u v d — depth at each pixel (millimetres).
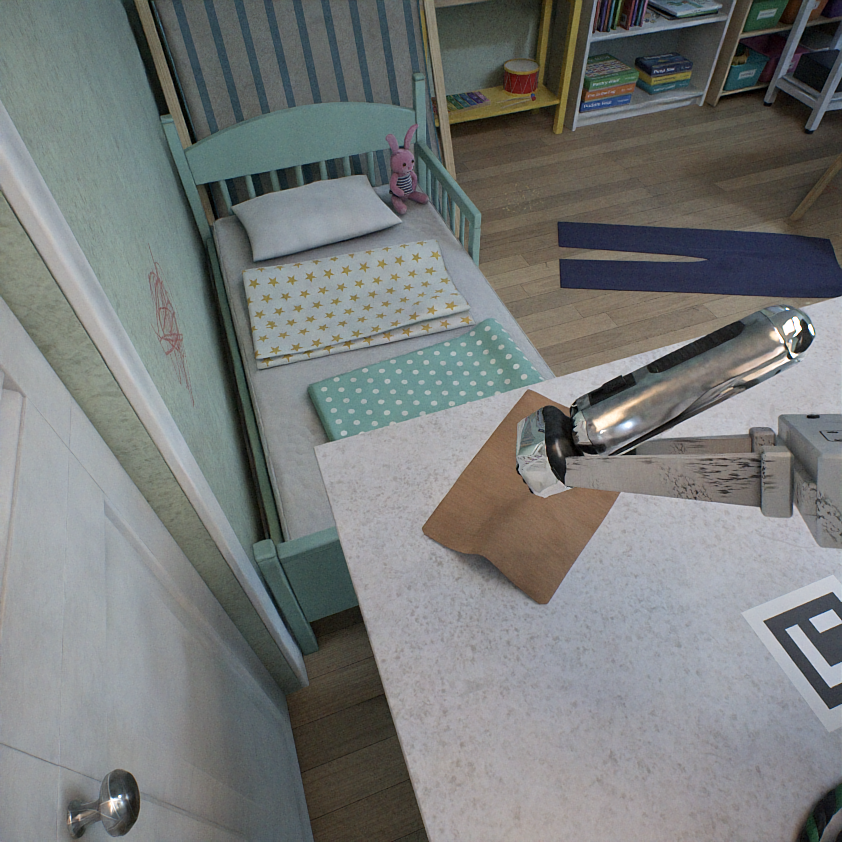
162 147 1677
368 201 1759
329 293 1574
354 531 571
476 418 658
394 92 2069
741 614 509
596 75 2798
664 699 467
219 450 1058
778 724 454
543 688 475
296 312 1530
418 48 2037
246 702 861
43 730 330
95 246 604
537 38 2834
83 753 365
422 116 1871
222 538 766
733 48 2834
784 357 284
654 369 312
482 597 525
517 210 2448
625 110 2953
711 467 278
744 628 502
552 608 517
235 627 933
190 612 721
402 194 1820
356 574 542
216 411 1173
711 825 414
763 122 2913
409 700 471
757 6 2730
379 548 558
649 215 2403
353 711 1229
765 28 2839
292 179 2082
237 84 1926
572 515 569
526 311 2037
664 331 1955
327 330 1472
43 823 305
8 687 310
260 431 1321
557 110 2810
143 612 545
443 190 1831
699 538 557
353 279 1601
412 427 652
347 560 551
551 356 1892
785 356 284
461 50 2754
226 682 778
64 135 610
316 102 2021
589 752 445
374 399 1316
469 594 527
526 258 2234
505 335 1400
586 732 454
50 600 380
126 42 1527
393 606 522
